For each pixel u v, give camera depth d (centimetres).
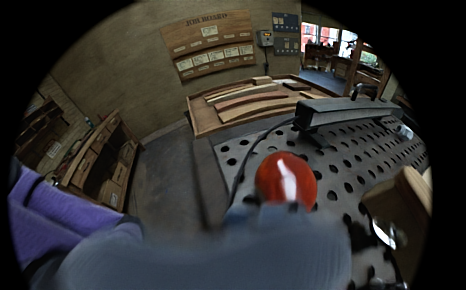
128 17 45.6
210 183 20.0
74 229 14.8
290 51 116.6
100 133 98.9
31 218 6.4
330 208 13.7
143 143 210.1
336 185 14.8
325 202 14.3
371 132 17.4
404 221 6.2
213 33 92.1
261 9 63.3
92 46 54.1
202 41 98.3
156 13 53.8
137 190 153.2
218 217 17.0
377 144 15.6
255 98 48.0
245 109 43.2
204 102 60.8
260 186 13.7
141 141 205.4
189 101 64.4
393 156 13.1
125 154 149.9
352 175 14.7
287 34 93.2
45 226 8.4
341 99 14.3
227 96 52.8
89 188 126.8
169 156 170.1
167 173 152.9
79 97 97.0
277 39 102.1
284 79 63.6
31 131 37.6
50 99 49.3
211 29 87.1
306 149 19.2
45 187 11.3
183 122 201.9
